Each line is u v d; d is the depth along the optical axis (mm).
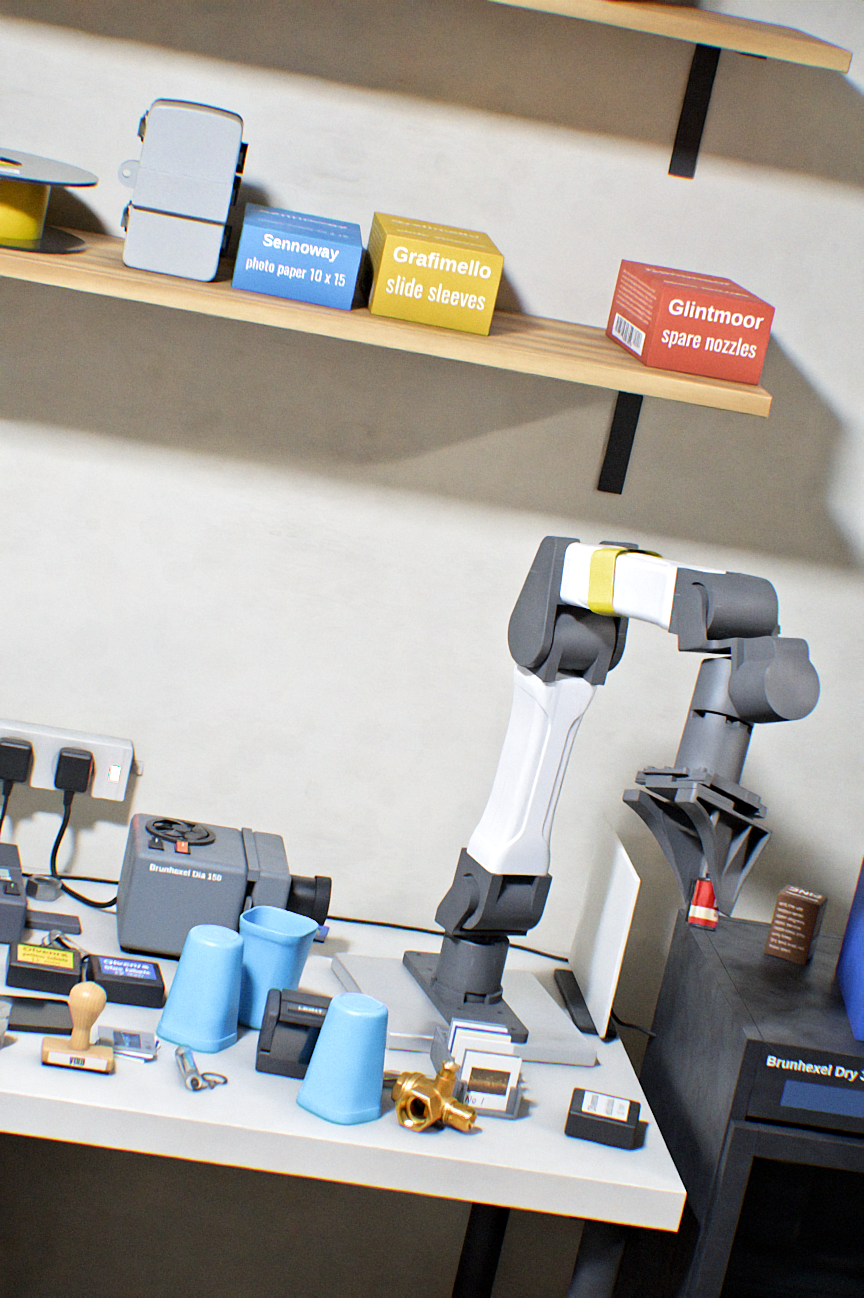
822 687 3517
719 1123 3020
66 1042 2985
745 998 3081
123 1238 3591
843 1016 3088
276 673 3454
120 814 3474
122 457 3382
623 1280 3265
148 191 3120
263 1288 3621
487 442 3416
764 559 3476
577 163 3356
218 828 3370
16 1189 3565
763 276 3403
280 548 3422
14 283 3328
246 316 3107
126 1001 3148
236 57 3296
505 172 3350
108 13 3273
